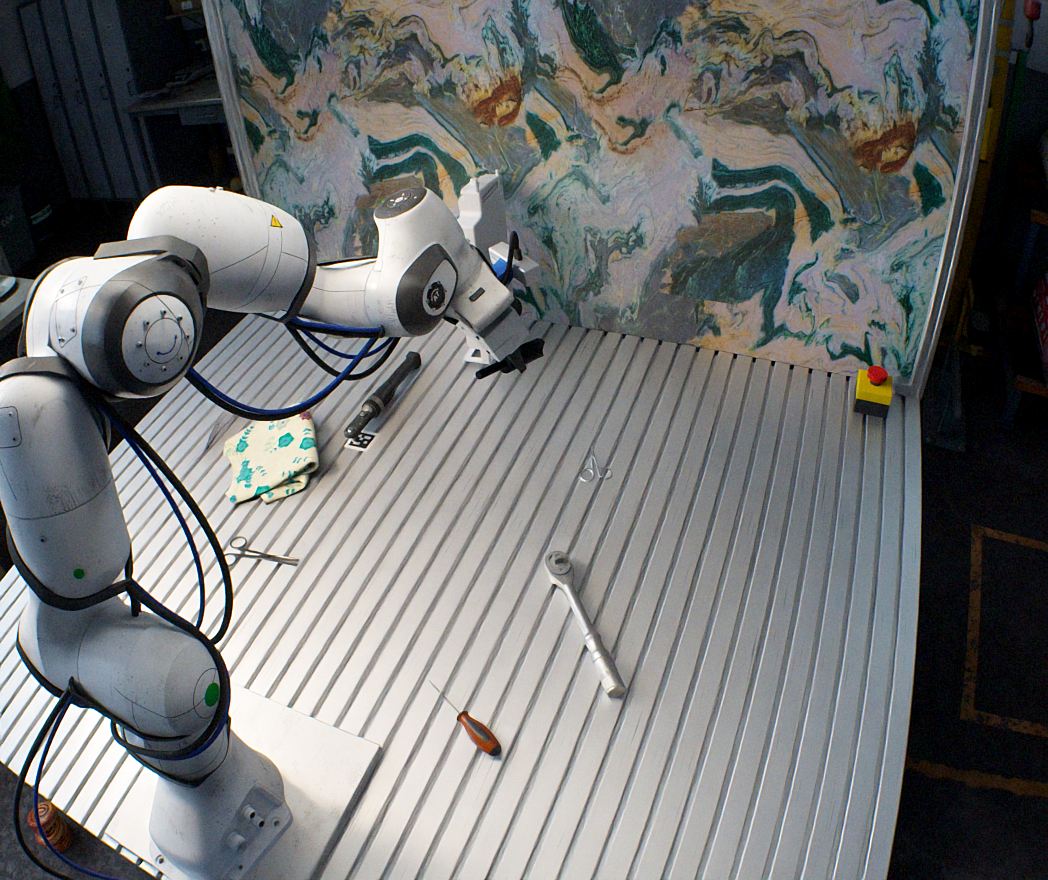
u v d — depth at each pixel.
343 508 1.297
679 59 1.172
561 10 1.181
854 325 1.383
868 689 0.960
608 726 0.963
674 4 1.107
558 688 1.011
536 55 1.256
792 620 1.073
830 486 1.246
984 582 2.104
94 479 0.559
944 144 1.083
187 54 4.230
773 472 1.297
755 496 1.243
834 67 1.078
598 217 1.442
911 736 1.772
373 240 1.673
